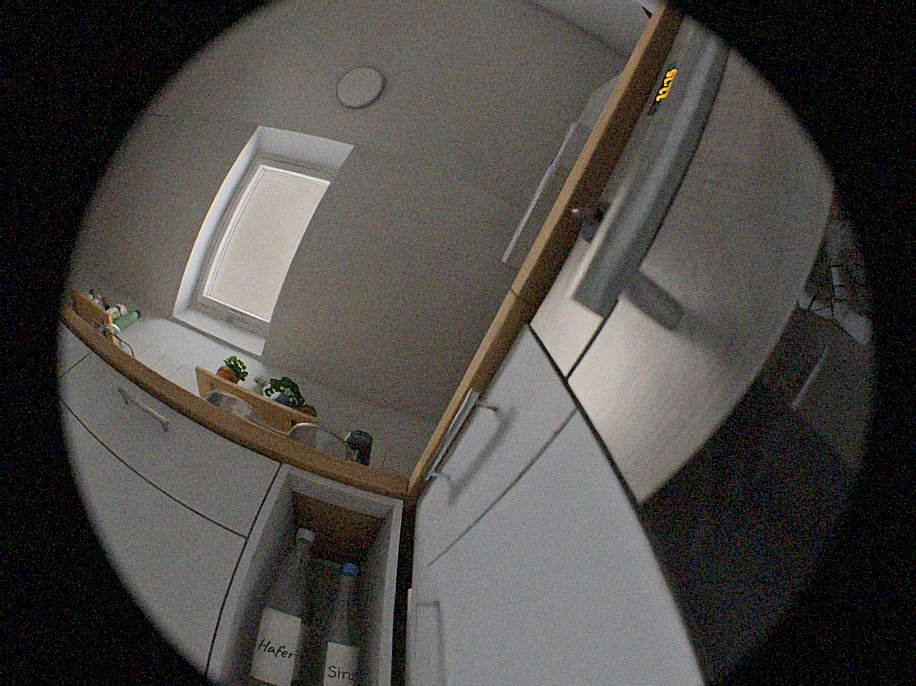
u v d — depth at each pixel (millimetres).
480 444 292
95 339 244
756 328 70
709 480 73
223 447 346
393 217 1395
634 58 155
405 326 1481
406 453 1294
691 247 111
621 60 970
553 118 1255
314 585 584
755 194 70
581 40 917
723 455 72
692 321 104
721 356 85
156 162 838
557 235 254
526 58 1030
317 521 504
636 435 117
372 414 1409
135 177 782
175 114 768
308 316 1345
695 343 100
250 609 221
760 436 59
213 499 271
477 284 1550
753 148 66
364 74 1006
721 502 65
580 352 185
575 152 734
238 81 832
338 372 1418
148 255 970
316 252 1315
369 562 502
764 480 52
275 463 385
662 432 103
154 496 204
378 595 324
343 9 698
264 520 298
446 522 297
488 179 1460
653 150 75
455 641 167
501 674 106
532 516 166
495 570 174
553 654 90
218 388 850
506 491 213
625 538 97
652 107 152
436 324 1520
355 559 621
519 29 902
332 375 1411
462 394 349
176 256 1054
